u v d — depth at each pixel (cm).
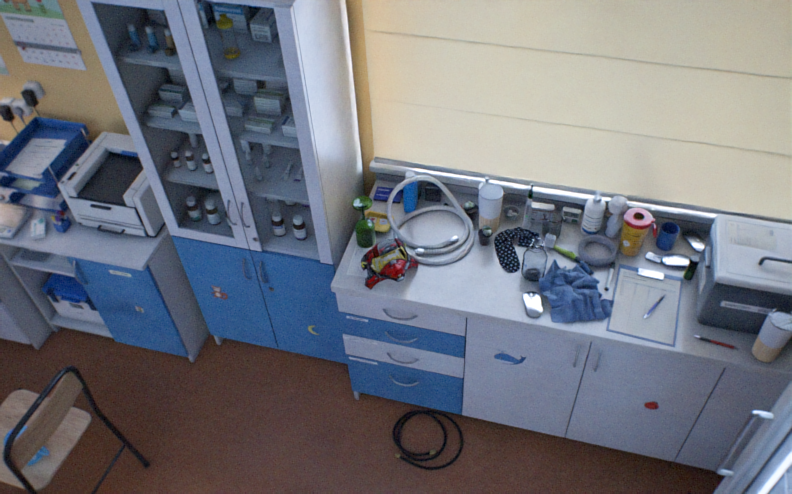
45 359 348.9
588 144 255.6
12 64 305.9
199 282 310.5
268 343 333.5
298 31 203.8
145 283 298.6
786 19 205.5
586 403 276.9
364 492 298.5
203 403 329.4
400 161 285.0
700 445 277.4
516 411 294.9
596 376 262.2
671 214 266.2
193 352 342.4
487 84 248.4
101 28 219.7
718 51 217.9
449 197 279.8
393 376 300.3
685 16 212.7
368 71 257.6
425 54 246.0
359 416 322.0
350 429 317.9
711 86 226.8
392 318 263.8
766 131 233.3
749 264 227.9
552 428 297.2
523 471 302.0
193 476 306.0
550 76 239.5
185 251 295.9
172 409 327.9
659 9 213.2
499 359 270.5
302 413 324.1
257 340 334.1
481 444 310.8
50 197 300.9
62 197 314.0
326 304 297.2
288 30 201.6
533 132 258.1
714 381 246.1
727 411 256.8
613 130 248.6
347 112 260.2
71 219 305.9
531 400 285.7
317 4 214.1
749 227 238.4
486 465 304.4
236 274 298.5
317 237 266.3
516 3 223.7
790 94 221.8
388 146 281.4
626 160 256.3
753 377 239.1
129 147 300.1
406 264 257.9
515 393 285.1
